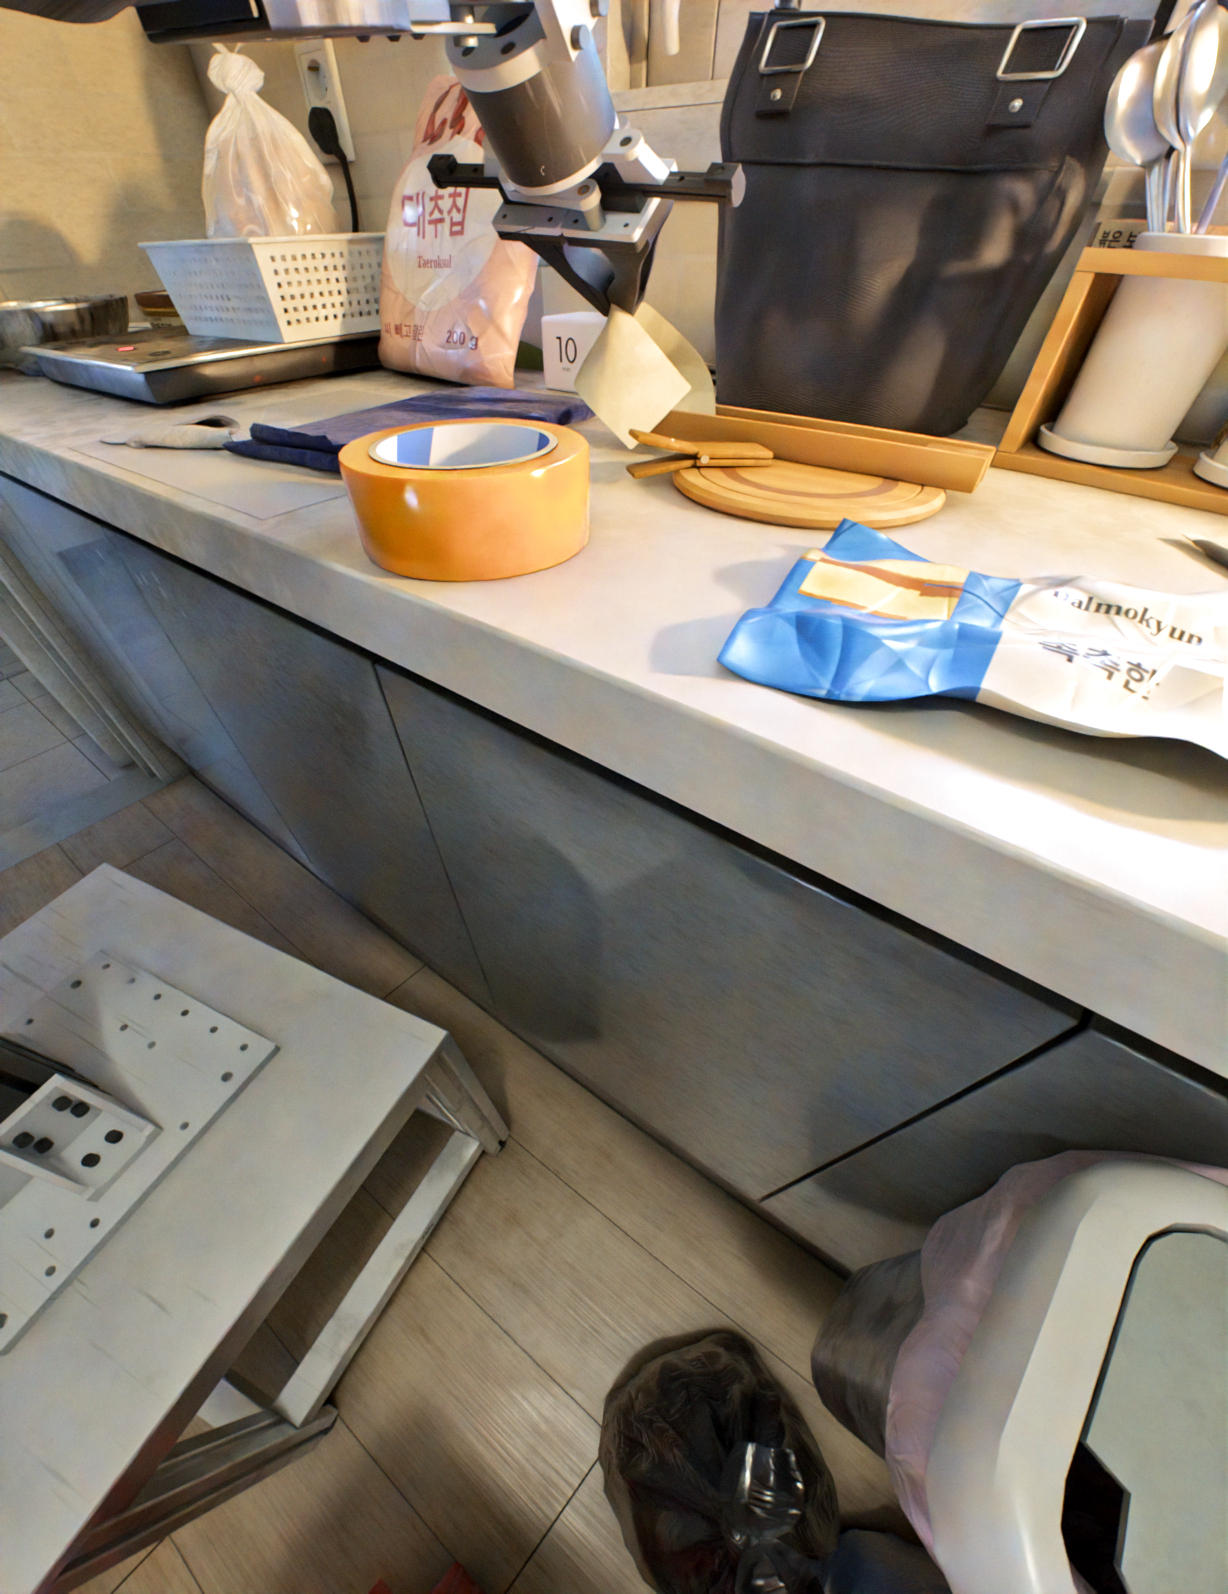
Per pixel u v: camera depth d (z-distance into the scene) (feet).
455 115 1.539
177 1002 1.714
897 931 0.788
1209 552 0.992
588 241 0.963
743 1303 2.387
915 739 0.640
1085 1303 0.525
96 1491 1.033
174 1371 1.162
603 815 1.056
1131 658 0.676
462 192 1.536
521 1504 1.969
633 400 1.257
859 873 0.669
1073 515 1.133
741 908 0.978
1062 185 1.047
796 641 0.725
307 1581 1.827
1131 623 0.774
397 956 3.541
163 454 1.419
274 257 1.706
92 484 1.413
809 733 0.646
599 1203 2.652
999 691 0.672
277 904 3.793
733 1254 2.510
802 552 0.979
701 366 1.306
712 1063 1.507
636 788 0.972
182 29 0.518
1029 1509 0.436
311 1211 1.377
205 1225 1.350
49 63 2.330
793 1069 1.245
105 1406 1.119
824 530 1.049
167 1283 1.268
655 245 1.034
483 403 1.543
